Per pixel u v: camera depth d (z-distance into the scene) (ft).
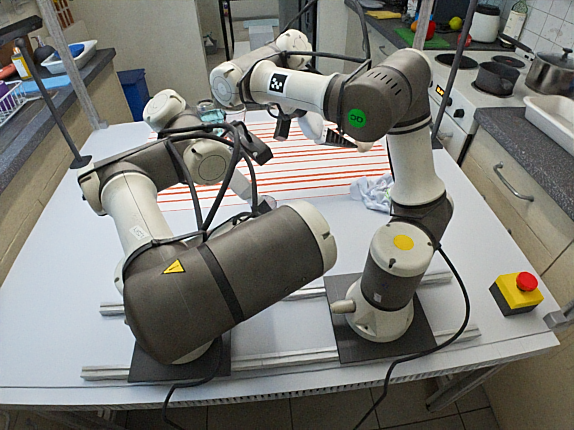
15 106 3.519
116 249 2.451
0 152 2.843
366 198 2.680
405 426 3.683
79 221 2.682
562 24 3.802
